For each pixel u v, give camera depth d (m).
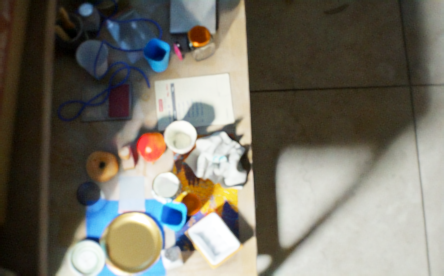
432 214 3.006
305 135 3.114
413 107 3.143
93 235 2.136
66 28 2.229
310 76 3.189
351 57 3.211
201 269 2.104
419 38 3.233
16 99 0.649
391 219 3.004
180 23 2.308
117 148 2.211
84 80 2.275
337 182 3.053
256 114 3.144
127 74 2.266
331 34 3.244
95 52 2.266
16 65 0.648
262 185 3.055
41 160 0.640
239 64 2.281
